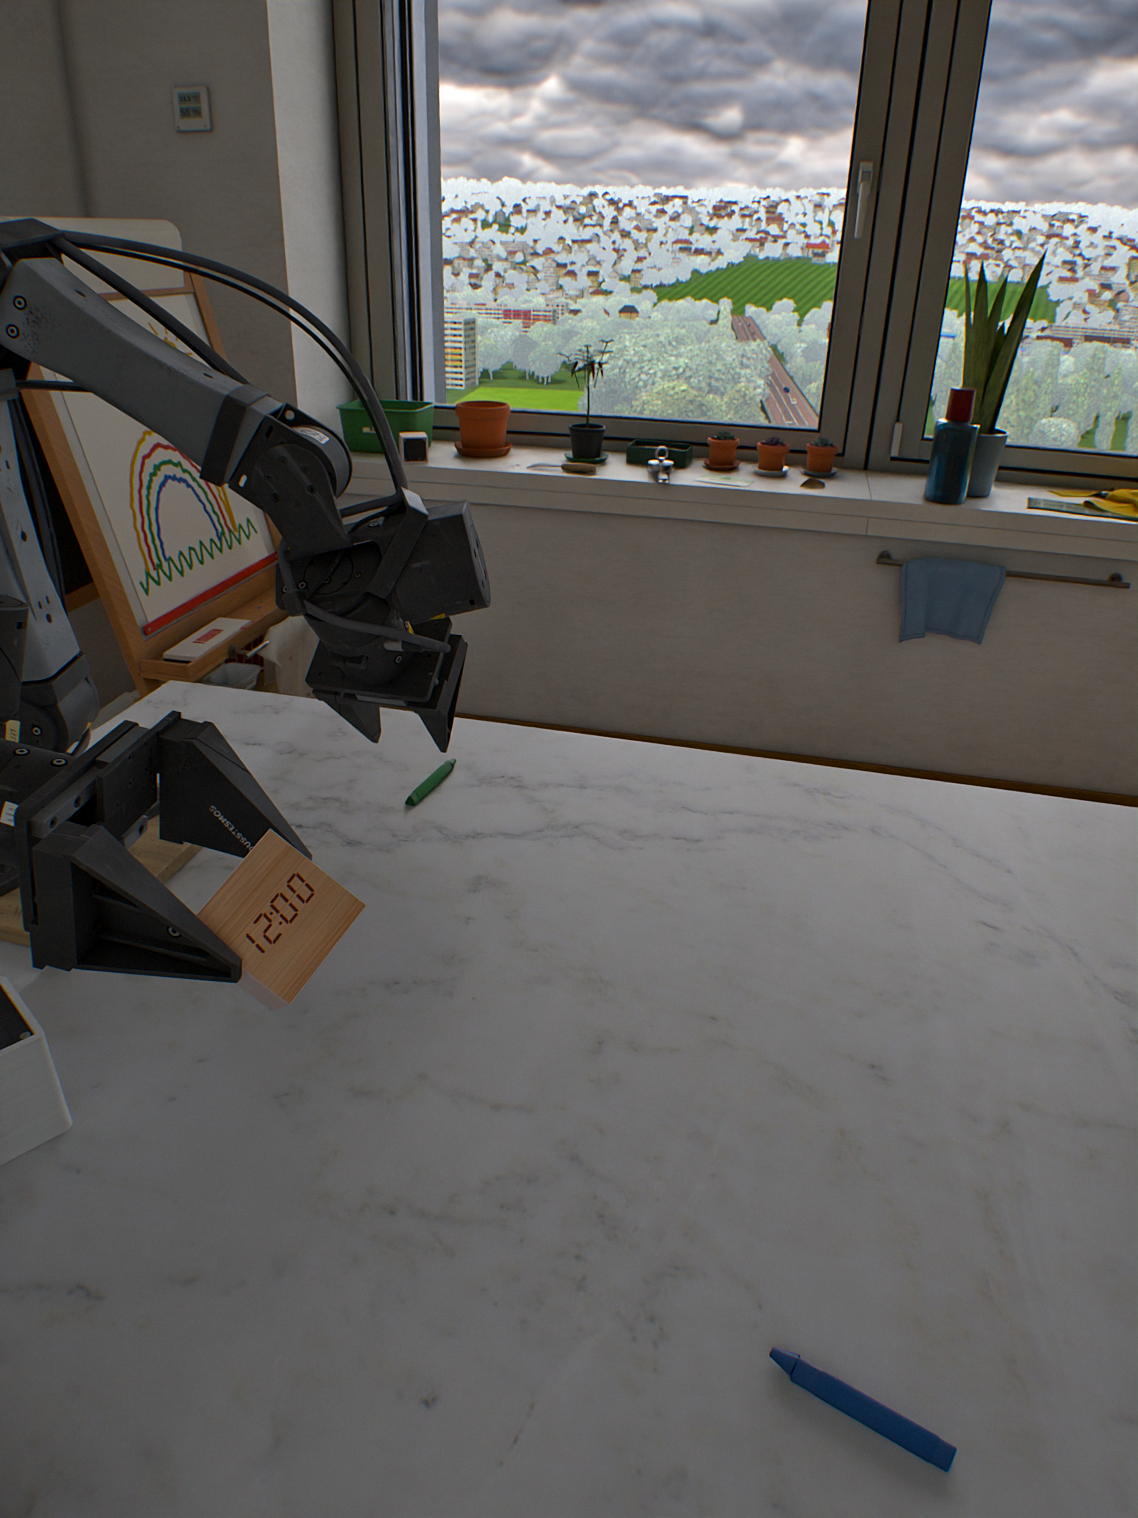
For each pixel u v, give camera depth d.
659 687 2.502
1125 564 2.116
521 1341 0.449
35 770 0.479
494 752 0.972
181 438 0.614
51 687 0.691
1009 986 0.678
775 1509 0.386
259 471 0.620
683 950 0.708
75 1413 0.410
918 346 2.302
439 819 0.859
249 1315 0.455
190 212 2.226
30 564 0.676
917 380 2.336
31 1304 0.454
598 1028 0.635
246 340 2.335
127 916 0.462
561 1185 0.527
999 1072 0.606
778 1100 0.584
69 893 0.432
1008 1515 0.383
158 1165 0.530
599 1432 0.413
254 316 2.305
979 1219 0.511
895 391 2.357
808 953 0.707
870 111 2.108
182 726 0.537
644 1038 0.628
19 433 0.674
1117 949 0.716
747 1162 0.543
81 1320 0.449
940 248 2.198
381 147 2.365
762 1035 0.632
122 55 2.099
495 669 2.584
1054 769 2.362
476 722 1.031
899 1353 0.446
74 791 0.469
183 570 1.879
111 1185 0.517
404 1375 0.433
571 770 0.943
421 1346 0.445
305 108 2.209
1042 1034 0.636
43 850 0.424
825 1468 0.400
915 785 0.932
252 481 0.623
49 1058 0.526
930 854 0.826
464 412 2.412
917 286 2.287
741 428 2.480
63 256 1.594
